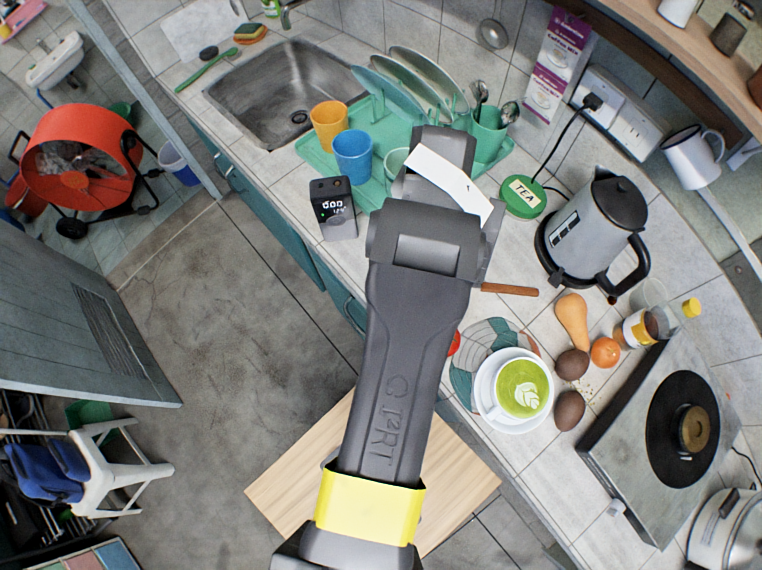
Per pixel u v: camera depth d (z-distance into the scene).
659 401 0.523
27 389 0.711
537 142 0.684
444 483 0.614
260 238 1.648
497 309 0.678
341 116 0.706
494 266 0.694
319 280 1.372
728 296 0.457
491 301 0.682
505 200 0.677
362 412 0.201
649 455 0.508
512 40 0.509
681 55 0.182
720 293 0.474
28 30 0.986
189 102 0.879
